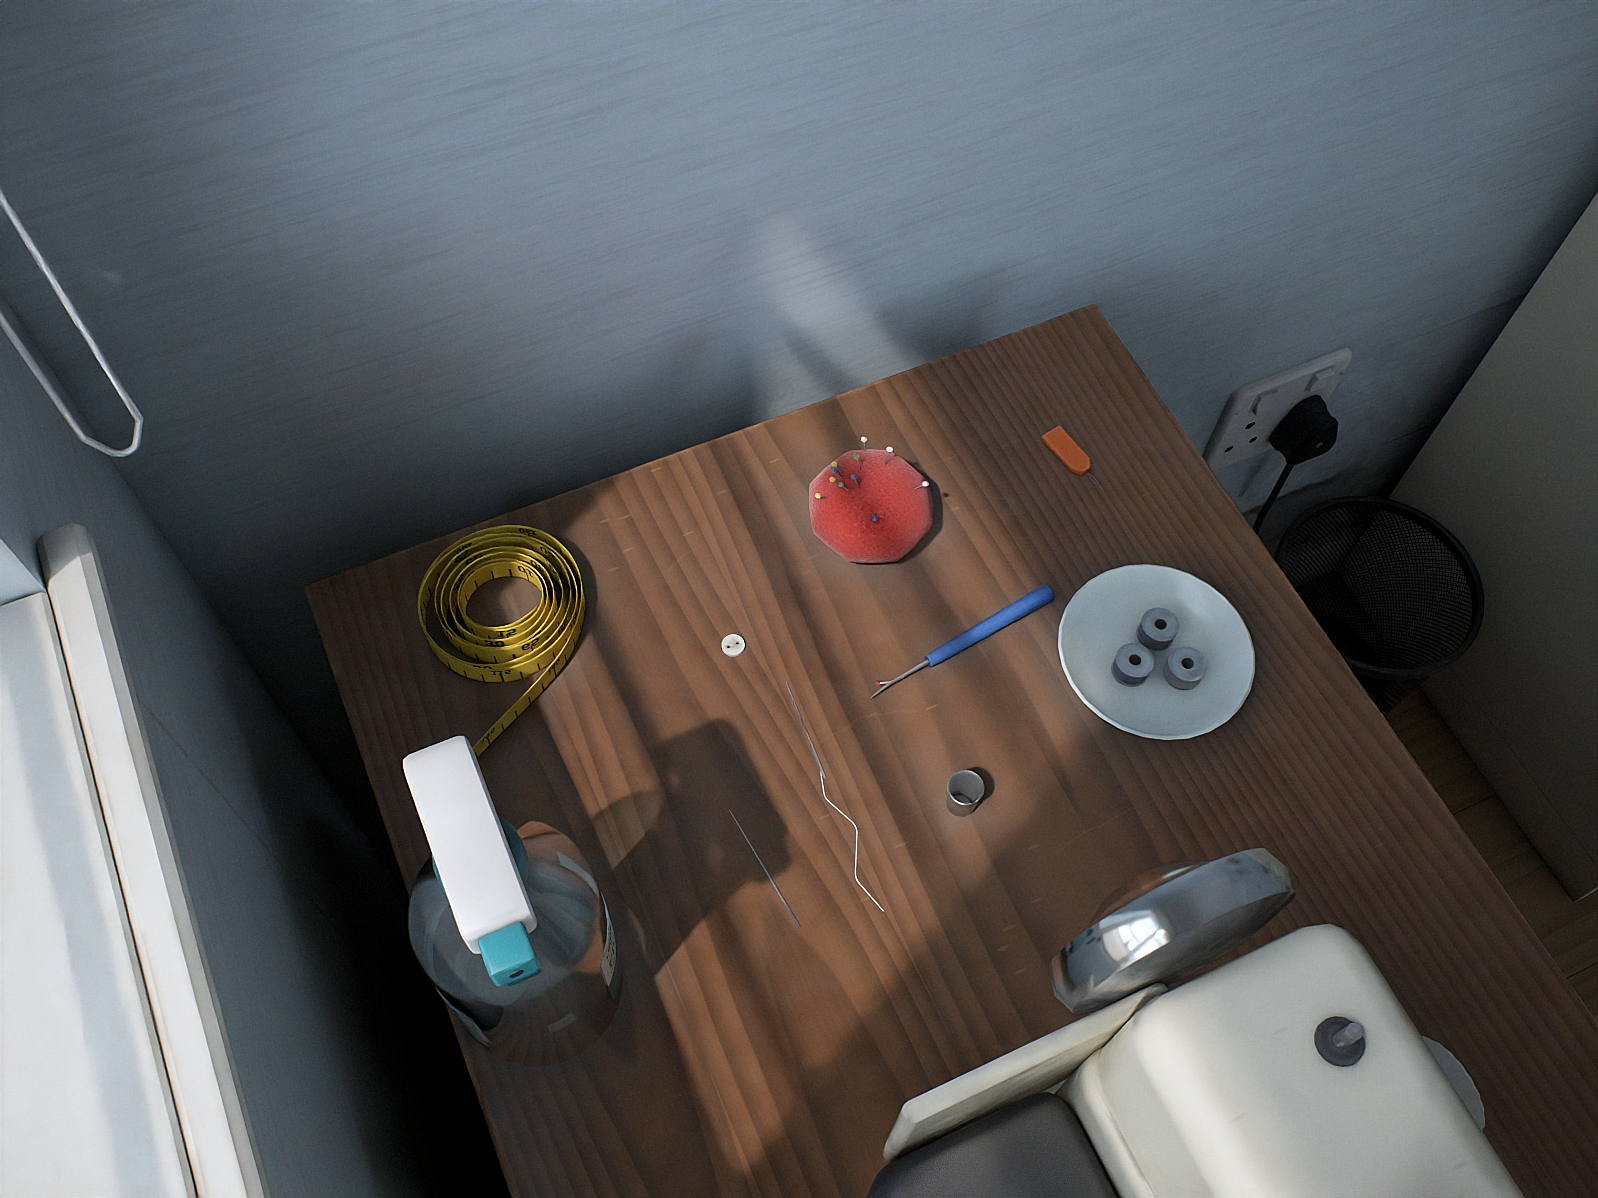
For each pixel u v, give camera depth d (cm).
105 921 46.6
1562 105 108.2
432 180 69.1
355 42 61.3
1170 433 87.5
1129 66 83.7
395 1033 96.5
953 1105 52.9
